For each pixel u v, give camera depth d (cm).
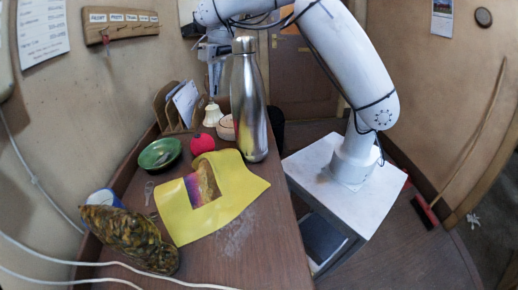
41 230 7.1
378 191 40.1
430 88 91.6
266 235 24.2
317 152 55.5
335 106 211.8
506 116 27.7
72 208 16.0
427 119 100.3
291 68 178.5
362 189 41.4
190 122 51.8
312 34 21.5
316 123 210.0
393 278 61.3
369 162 39.4
